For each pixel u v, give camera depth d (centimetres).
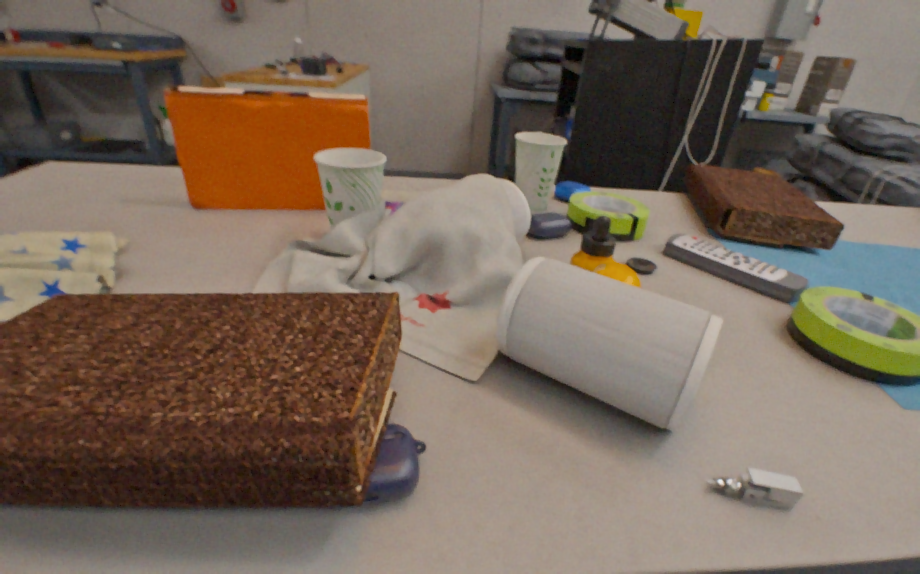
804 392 37.3
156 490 20.4
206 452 19.6
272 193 62.6
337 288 39.3
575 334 30.8
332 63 272.6
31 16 289.4
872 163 189.7
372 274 45.6
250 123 57.5
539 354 32.8
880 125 191.9
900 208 91.9
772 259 61.8
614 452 30.3
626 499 27.1
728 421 33.6
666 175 176.6
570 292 32.0
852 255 65.6
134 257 48.6
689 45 153.4
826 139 216.1
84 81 312.4
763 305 50.1
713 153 171.1
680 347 28.0
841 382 38.8
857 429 33.8
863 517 27.1
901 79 353.4
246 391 22.8
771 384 37.9
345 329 28.8
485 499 26.5
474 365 36.7
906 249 69.9
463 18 311.3
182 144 57.4
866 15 327.6
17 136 284.4
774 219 63.8
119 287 43.2
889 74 350.8
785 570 24.7
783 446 31.8
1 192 62.2
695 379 27.4
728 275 54.7
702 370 27.3
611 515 26.1
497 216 45.1
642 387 28.9
